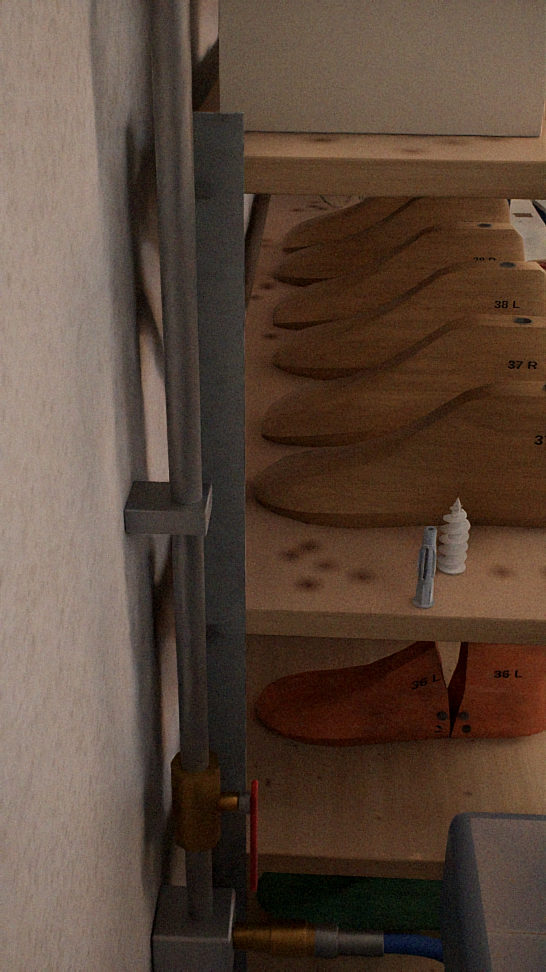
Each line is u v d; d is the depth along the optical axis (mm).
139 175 566
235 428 575
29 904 385
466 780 793
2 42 321
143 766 646
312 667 907
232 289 538
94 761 495
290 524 721
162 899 723
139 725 625
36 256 367
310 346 928
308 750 820
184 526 552
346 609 637
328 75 544
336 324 952
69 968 456
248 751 818
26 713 373
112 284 502
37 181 365
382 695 811
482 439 692
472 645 794
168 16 444
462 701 809
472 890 510
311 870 737
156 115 466
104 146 474
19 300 348
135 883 629
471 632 635
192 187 483
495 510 707
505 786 788
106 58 472
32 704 380
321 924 721
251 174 513
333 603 642
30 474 368
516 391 686
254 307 1092
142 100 568
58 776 424
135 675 605
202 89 840
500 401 683
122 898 585
